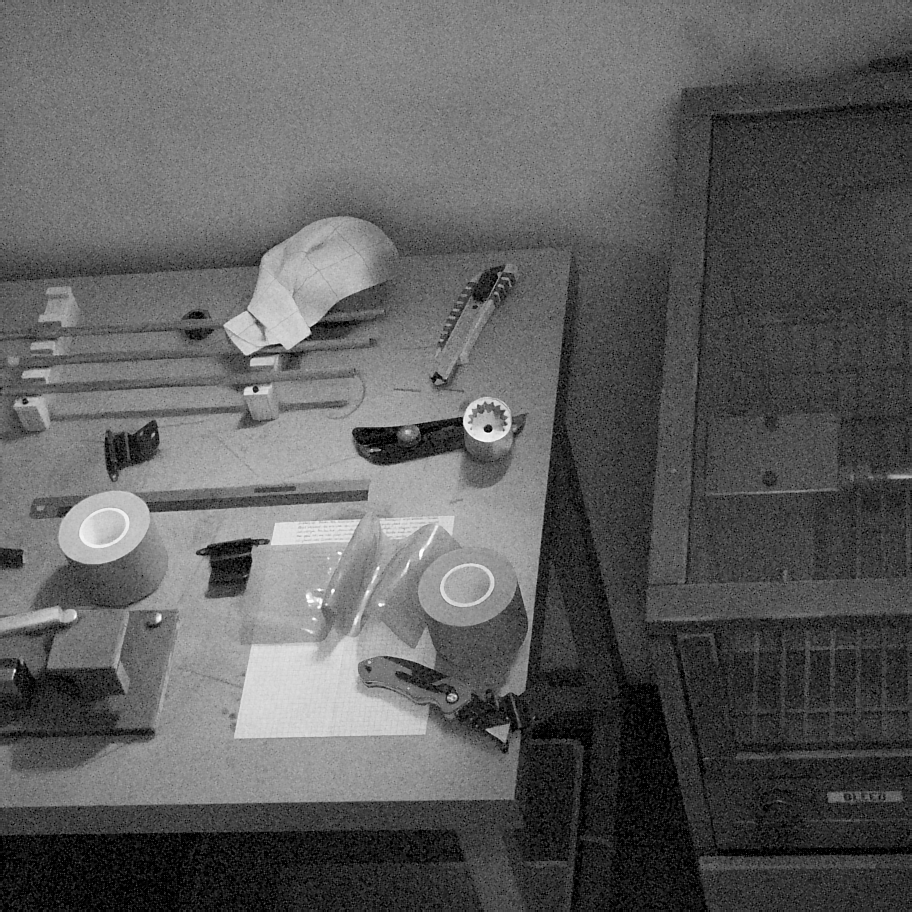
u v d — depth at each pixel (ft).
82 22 7.772
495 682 7.076
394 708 7.081
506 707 6.989
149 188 8.290
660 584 6.352
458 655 7.082
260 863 10.017
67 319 8.267
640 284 8.391
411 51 7.722
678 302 6.969
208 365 8.112
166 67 7.877
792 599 6.237
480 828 6.943
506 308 8.022
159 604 7.498
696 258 7.066
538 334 7.921
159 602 7.503
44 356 8.095
